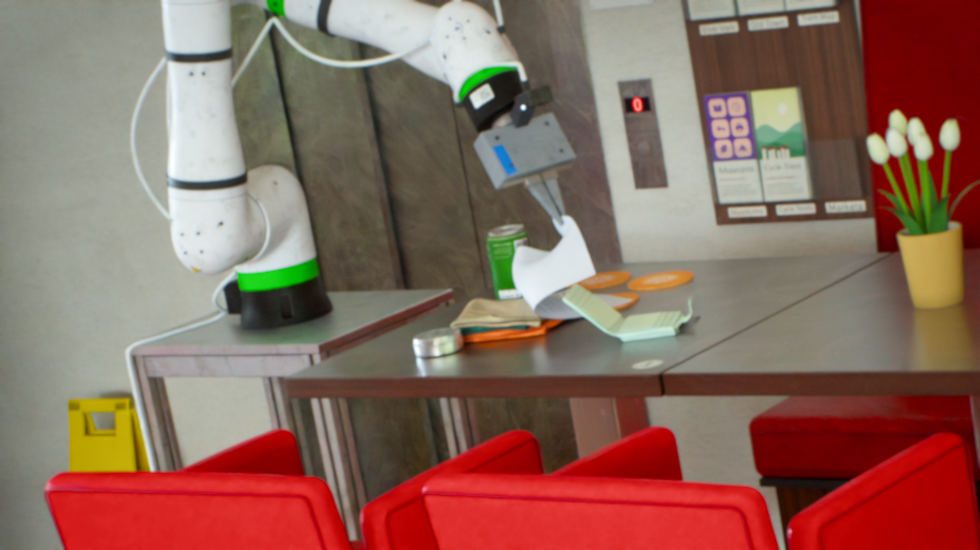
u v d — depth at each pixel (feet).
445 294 14.474
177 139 13.590
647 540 9.315
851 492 9.531
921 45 15.384
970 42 15.188
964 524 10.064
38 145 20.636
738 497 9.018
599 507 9.388
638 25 17.043
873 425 14.291
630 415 12.778
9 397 21.815
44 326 21.282
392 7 13.593
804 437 14.567
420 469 20.121
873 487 9.603
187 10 13.314
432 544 10.743
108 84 19.977
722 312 12.241
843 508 9.451
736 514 9.017
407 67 19.084
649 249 17.576
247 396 20.207
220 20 13.391
